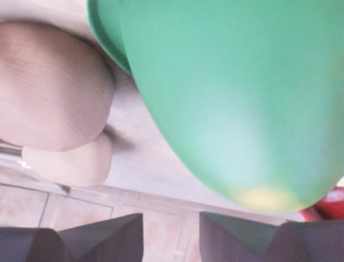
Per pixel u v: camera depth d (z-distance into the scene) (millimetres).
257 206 274
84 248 78
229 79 262
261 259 69
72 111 399
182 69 280
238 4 268
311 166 255
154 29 301
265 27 261
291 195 261
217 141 266
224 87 263
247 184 263
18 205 891
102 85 420
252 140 256
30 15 414
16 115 389
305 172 256
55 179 617
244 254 78
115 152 682
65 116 396
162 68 294
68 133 412
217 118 264
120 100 524
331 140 259
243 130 258
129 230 107
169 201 850
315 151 255
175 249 815
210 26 272
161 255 815
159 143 611
